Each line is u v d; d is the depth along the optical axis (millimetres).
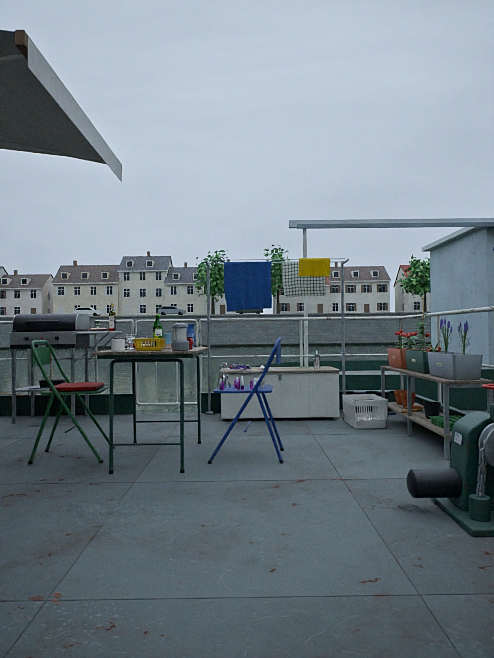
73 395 4878
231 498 2596
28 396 5387
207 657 1323
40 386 5079
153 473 3081
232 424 3285
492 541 2028
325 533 2129
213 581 1728
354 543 2025
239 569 1814
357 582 1709
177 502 2545
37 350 3490
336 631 1431
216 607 1564
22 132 3338
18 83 2614
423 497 2337
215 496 2631
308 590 1660
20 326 4922
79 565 1861
